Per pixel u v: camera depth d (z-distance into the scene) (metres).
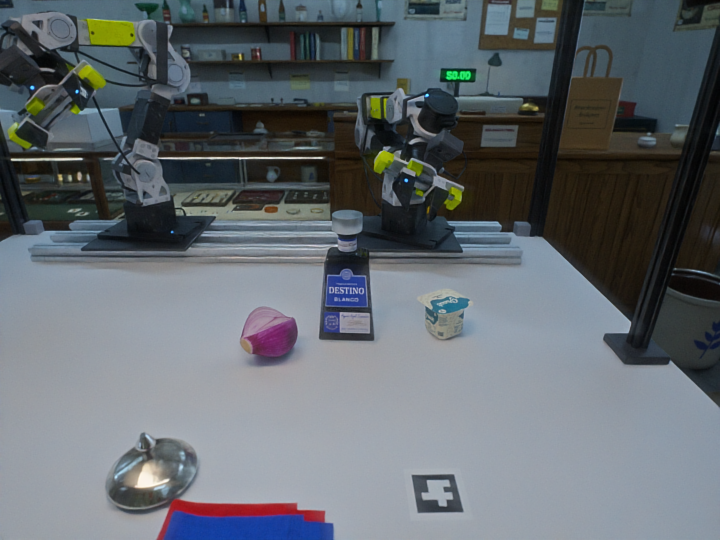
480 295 0.763
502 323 0.681
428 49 4.395
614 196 2.064
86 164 2.018
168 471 0.408
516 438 0.471
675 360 2.043
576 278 0.822
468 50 4.394
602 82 1.894
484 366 0.584
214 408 0.514
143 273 0.844
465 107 2.062
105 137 2.288
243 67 4.477
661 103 4.118
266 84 4.542
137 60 0.863
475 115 1.911
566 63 0.874
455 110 0.728
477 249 0.870
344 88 4.551
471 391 0.540
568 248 2.174
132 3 4.245
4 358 0.599
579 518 0.387
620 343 0.610
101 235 0.903
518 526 0.381
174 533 0.357
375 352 0.613
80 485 0.418
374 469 0.436
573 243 2.163
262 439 0.471
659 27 4.128
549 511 0.393
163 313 0.709
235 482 0.422
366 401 0.525
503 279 0.819
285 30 4.336
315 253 0.876
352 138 1.938
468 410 0.510
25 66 0.645
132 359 0.598
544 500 0.403
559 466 0.438
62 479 0.423
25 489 0.413
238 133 2.346
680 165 0.510
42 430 0.481
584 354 0.607
